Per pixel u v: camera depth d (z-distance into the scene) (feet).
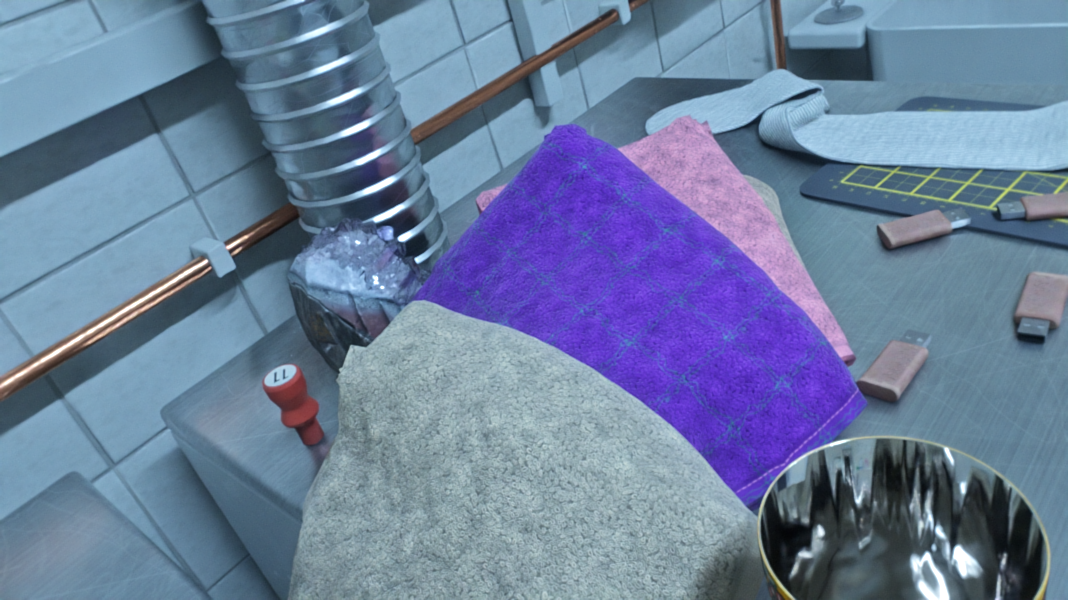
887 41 3.707
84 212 1.864
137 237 1.962
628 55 3.198
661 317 1.289
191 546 2.227
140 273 1.984
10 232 1.763
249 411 1.772
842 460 0.883
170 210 2.013
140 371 2.030
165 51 1.811
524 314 1.380
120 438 2.026
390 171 1.882
